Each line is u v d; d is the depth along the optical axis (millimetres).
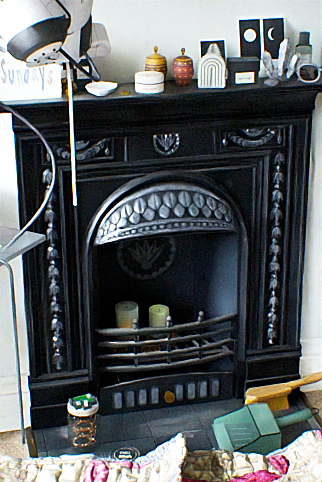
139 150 2550
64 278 2633
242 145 2606
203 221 2589
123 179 2570
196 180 2601
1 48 2286
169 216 2566
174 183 2597
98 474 1592
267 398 2830
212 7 2472
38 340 2680
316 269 2832
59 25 1616
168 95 2377
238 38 2503
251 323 2821
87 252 2606
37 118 2435
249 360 2849
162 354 2772
